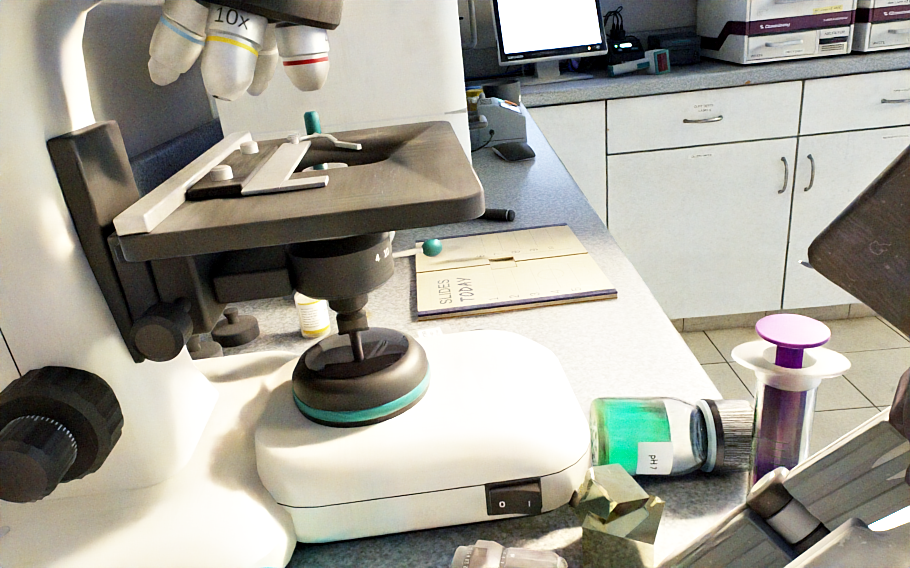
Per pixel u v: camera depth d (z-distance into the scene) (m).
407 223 0.245
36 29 0.278
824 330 0.242
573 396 0.375
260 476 0.333
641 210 2.063
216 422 0.384
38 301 0.298
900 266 0.087
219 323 0.577
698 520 0.328
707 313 2.197
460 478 0.319
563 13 2.061
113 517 0.316
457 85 0.836
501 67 2.467
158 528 0.305
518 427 0.329
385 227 0.245
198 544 0.295
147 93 1.003
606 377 0.459
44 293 0.297
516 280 0.616
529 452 0.322
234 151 0.358
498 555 0.246
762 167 2.007
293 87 0.826
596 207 2.061
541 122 1.963
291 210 0.250
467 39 2.451
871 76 1.902
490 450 0.321
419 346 0.371
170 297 0.310
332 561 0.328
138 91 0.976
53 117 0.297
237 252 0.351
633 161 2.005
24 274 0.293
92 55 0.863
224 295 0.325
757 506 0.145
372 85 0.826
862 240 0.089
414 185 0.267
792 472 0.140
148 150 0.976
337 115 0.840
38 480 0.268
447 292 0.606
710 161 2.002
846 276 0.092
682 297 2.176
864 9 1.900
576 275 0.612
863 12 1.906
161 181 0.975
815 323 0.247
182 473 0.342
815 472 0.133
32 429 0.272
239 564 0.293
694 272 2.141
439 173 0.282
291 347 0.551
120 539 0.301
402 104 0.836
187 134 1.095
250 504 0.316
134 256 0.242
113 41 0.919
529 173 1.019
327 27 0.290
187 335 0.284
